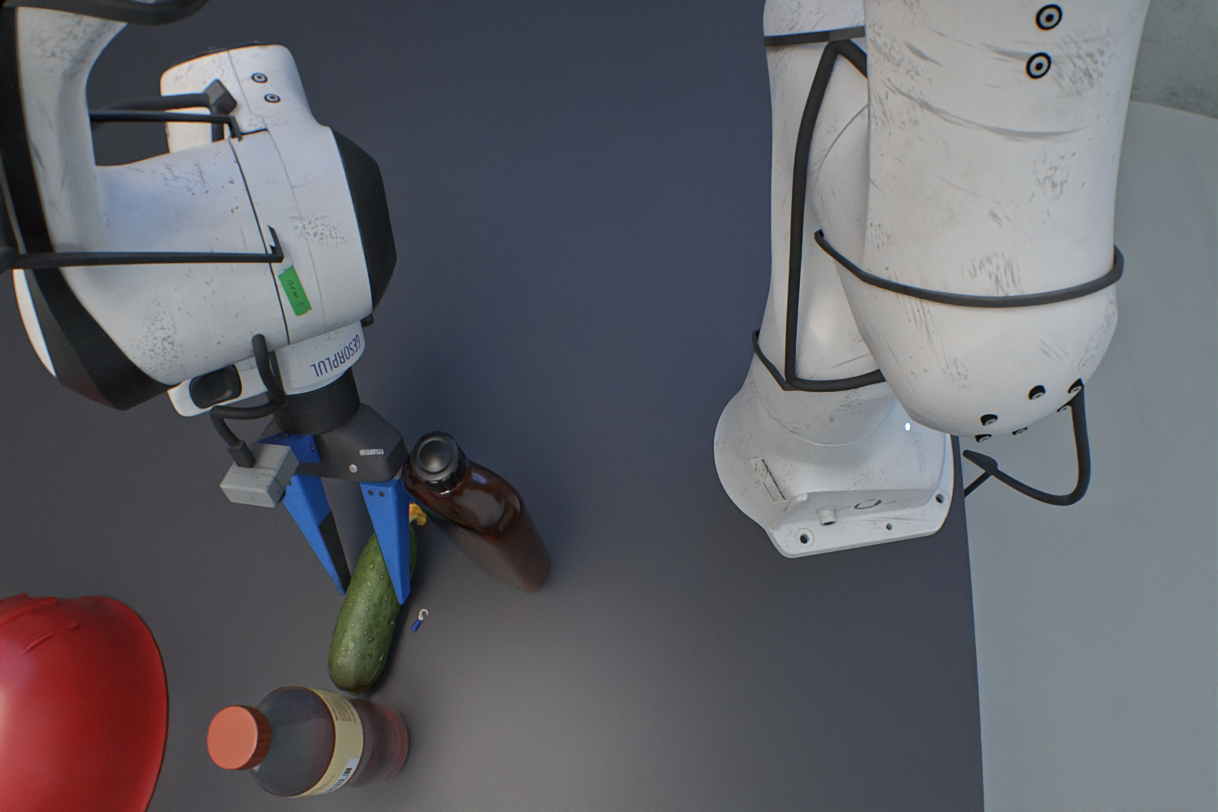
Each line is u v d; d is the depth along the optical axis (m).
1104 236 0.236
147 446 0.659
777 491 0.551
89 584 0.622
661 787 0.559
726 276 0.683
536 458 0.639
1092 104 0.203
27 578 0.626
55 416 0.674
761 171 0.717
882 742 0.561
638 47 0.772
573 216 0.709
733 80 0.753
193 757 0.576
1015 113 0.205
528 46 0.779
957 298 0.245
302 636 0.602
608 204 0.712
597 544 0.615
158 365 0.292
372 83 0.774
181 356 0.296
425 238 0.709
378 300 0.352
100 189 0.256
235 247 0.285
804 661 0.581
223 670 0.596
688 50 0.768
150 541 0.631
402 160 0.739
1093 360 0.256
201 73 0.316
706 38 0.772
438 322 0.681
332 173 0.303
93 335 0.263
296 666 0.595
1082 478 0.361
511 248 0.701
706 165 0.721
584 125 0.742
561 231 0.705
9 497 0.651
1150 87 1.710
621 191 0.716
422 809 0.560
